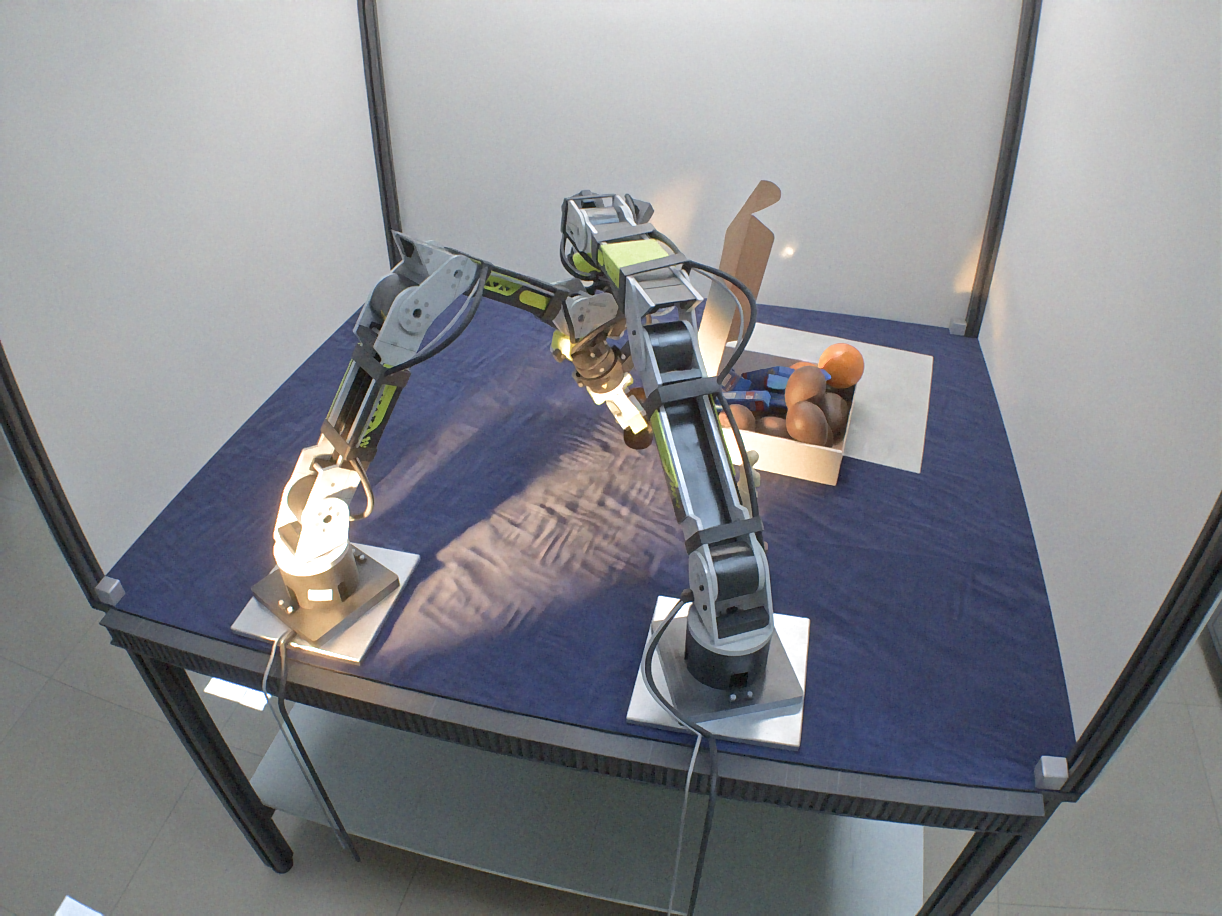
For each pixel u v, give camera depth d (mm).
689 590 875
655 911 1481
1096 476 887
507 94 1534
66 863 1488
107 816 1598
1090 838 1520
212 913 1439
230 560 1082
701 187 1561
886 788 795
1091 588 856
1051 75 1124
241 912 1448
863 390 1405
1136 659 658
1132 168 817
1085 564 886
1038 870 1478
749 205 1177
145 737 1784
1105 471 861
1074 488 957
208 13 1052
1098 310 923
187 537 1120
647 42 1411
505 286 947
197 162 1117
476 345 1552
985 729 841
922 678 905
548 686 915
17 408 837
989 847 873
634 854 1350
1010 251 1363
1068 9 1024
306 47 1323
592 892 1292
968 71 1291
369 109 1583
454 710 892
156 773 1705
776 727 849
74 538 960
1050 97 1133
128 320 1039
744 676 888
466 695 905
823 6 1294
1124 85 830
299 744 939
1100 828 1536
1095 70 927
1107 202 899
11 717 1794
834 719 867
